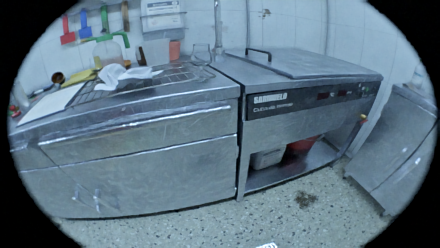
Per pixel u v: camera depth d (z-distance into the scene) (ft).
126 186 1.820
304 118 1.966
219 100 1.469
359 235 1.951
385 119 2.077
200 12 2.454
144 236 2.347
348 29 2.798
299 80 1.548
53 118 1.057
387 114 2.020
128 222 2.601
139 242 2.197
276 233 2.435
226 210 3.002
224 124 1.650
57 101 1.364
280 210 2.914
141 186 1.899
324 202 2.932
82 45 2.119
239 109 1.682
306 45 3.550
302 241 2.176
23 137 0.941
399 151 1.868
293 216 2.744
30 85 2.037
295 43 3.440
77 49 2.124
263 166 3.293
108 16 1.947
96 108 1.153
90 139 1.273
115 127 1.209
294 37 3.322
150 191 2.023
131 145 1.464
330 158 3.464
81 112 1.112
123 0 1.800
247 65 2.037
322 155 3.573
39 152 1.114
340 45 3.285
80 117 1.111
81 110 1.144
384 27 1.924
